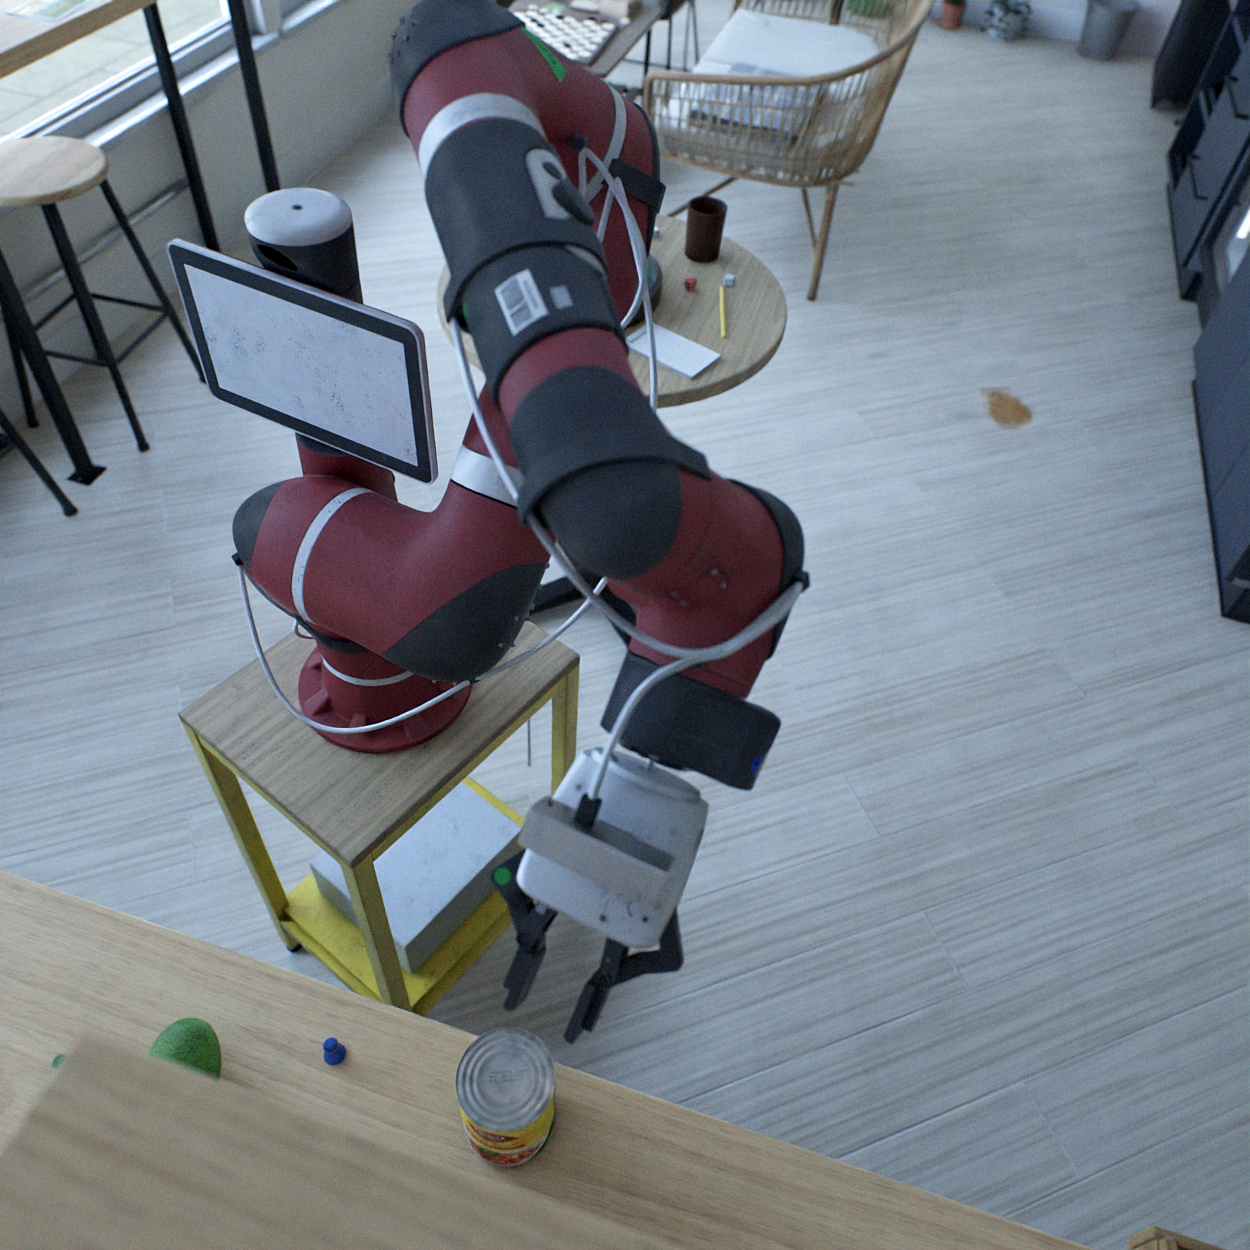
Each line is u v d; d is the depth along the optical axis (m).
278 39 3.108
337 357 0.845
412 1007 1.486
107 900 1.715
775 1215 0.805
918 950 1.753
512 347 0.555
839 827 1.907
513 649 1.294
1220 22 4.128
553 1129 0.836
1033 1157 1.542
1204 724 2.133
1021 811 1.958
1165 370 3.041
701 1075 1.589
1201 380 2.778
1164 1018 1.701
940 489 2.595
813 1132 1.545
